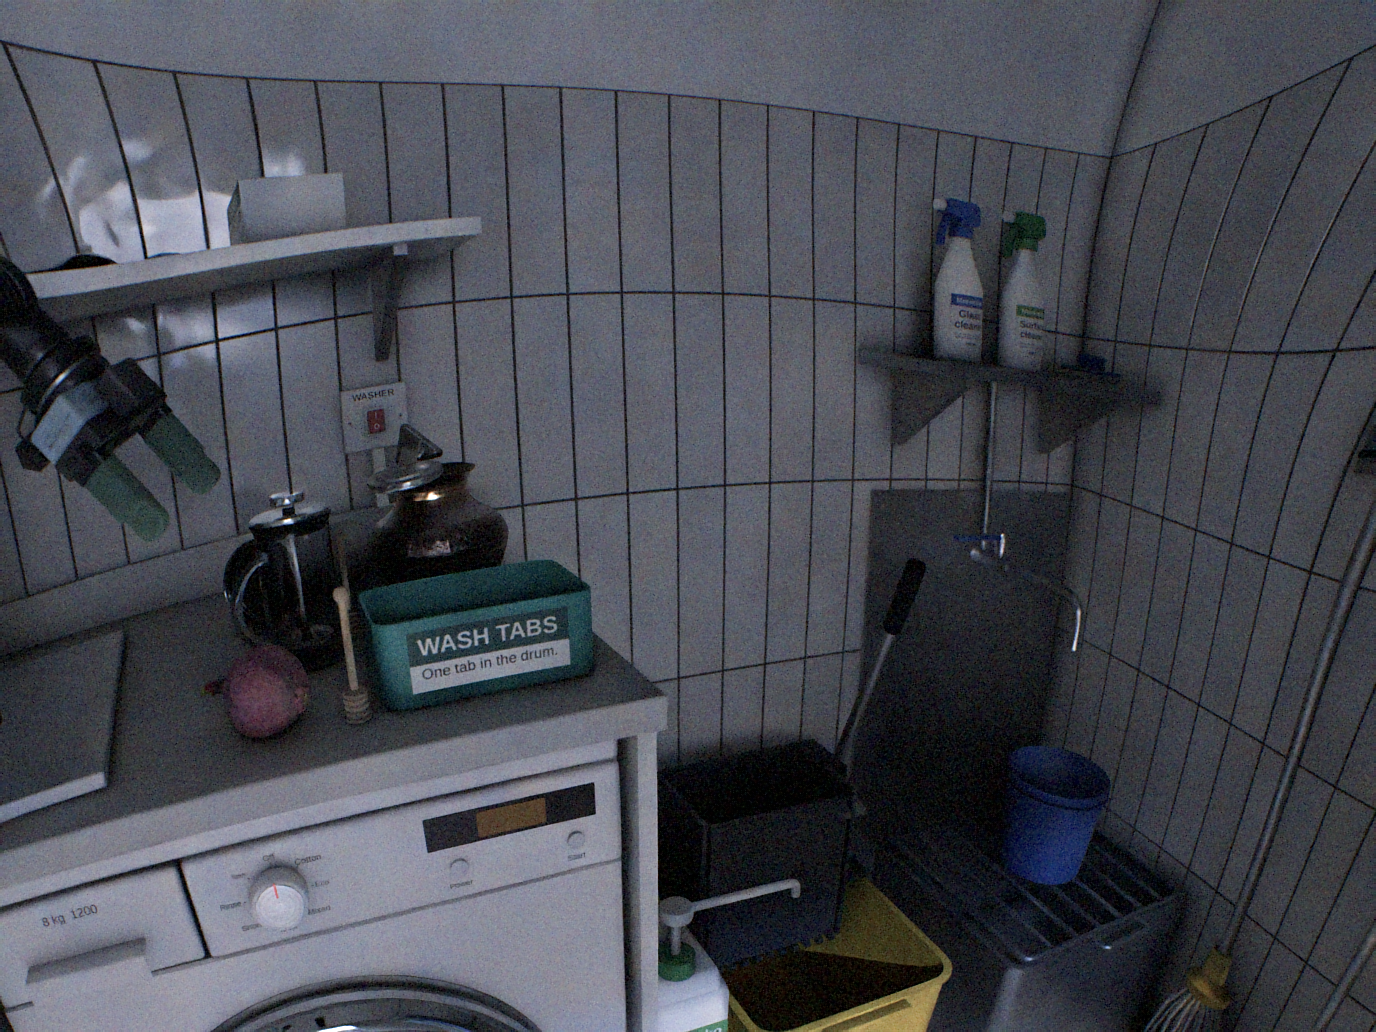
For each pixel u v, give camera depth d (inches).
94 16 27.80
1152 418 49.09
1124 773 62.14
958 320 42.84
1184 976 59.73
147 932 27.40
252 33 29.35
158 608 41.53
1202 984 53.61
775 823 51.44
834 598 56.80
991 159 42.80
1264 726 48.15
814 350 47.01
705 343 44.80
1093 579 59.77
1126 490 53.66
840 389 48.90
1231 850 53.23
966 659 63.25
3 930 25.11
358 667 31.51
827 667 59.47
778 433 49.30
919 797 68.70
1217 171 40.42
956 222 40.17
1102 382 47.49
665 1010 42.50
